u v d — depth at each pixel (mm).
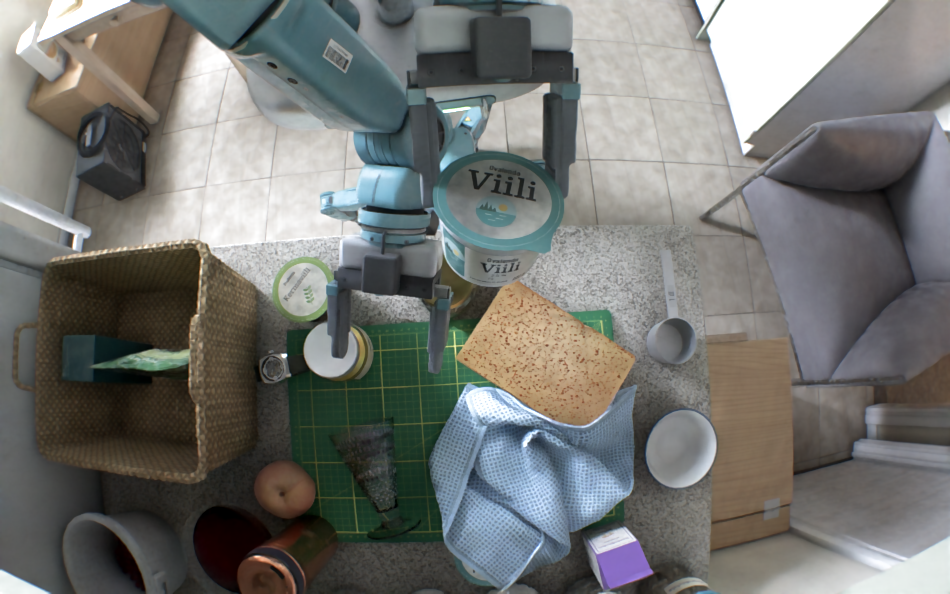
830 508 991
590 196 1598
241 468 584
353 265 428
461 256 303
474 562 503
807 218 1100
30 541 393
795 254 1126
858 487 1086
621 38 1722
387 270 404
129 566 529
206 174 1622
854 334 1049
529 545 511
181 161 1635
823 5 915
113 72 1307
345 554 566
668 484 542
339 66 292
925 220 967
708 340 880
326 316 599
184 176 1623
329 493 577
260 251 635
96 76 1250
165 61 1732
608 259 632
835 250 1065
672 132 1644
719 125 1655
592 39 1719
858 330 1049
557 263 631
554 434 537
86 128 1350
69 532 438
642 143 1634
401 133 371
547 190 301
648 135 1640
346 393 599
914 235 1018
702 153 1631
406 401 598
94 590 450
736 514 817
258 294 625
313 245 636
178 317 614
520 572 495
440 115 399
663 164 1622
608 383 537
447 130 415
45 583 395
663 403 599
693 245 635
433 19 229
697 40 1731
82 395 516
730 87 1546
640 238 637
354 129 358
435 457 563
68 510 488
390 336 611
